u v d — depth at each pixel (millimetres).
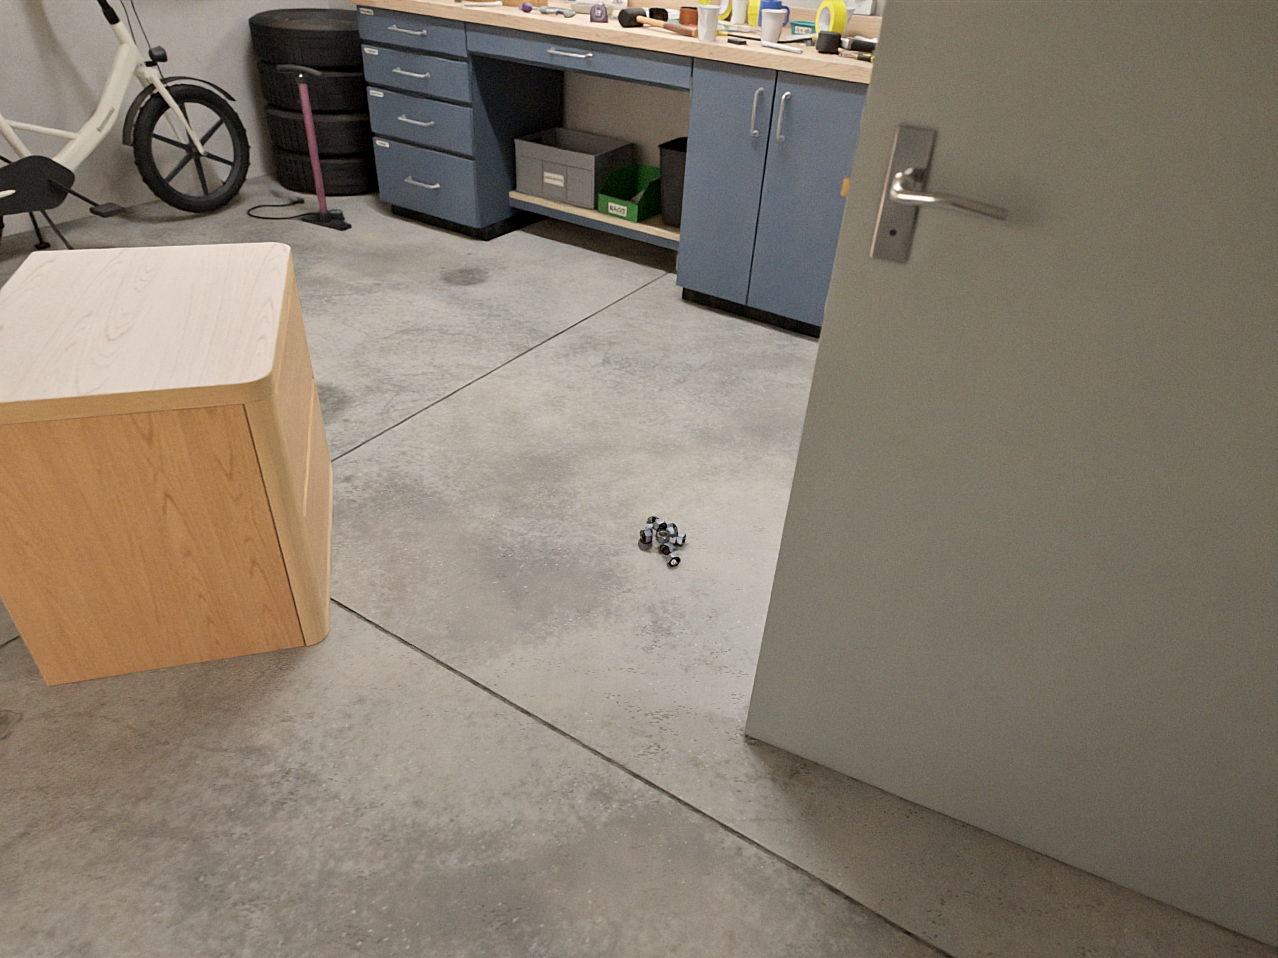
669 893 1302
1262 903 1245
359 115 3882
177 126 3810
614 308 3128
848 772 1482
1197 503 989
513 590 1843
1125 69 809
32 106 3309
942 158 917
